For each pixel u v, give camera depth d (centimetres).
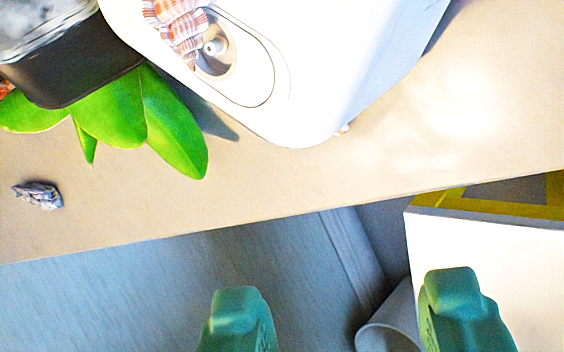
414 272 55.7
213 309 17.7
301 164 38.1
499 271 50.3
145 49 25.9
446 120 30.9
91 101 34.9
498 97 28.7
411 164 33.3
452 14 28.2
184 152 39.1
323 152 36.6
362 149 34.8
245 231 126.4
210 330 17.9
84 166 53.3
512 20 26.8
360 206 154.6
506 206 50.7
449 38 28.8
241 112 24.2
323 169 37.2
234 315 17.4
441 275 16.9
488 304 16.9
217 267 118.6
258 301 18.0
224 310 17.5
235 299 17.7
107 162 50.9
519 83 27.9
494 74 28.4
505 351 15.3
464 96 29.7
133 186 50.3
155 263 107.6
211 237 118.9
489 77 28.6
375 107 33.0
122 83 35.0
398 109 32.2
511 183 127.4
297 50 21.3
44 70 29.8
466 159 31.2
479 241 50.1
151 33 25.2
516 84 28.0
